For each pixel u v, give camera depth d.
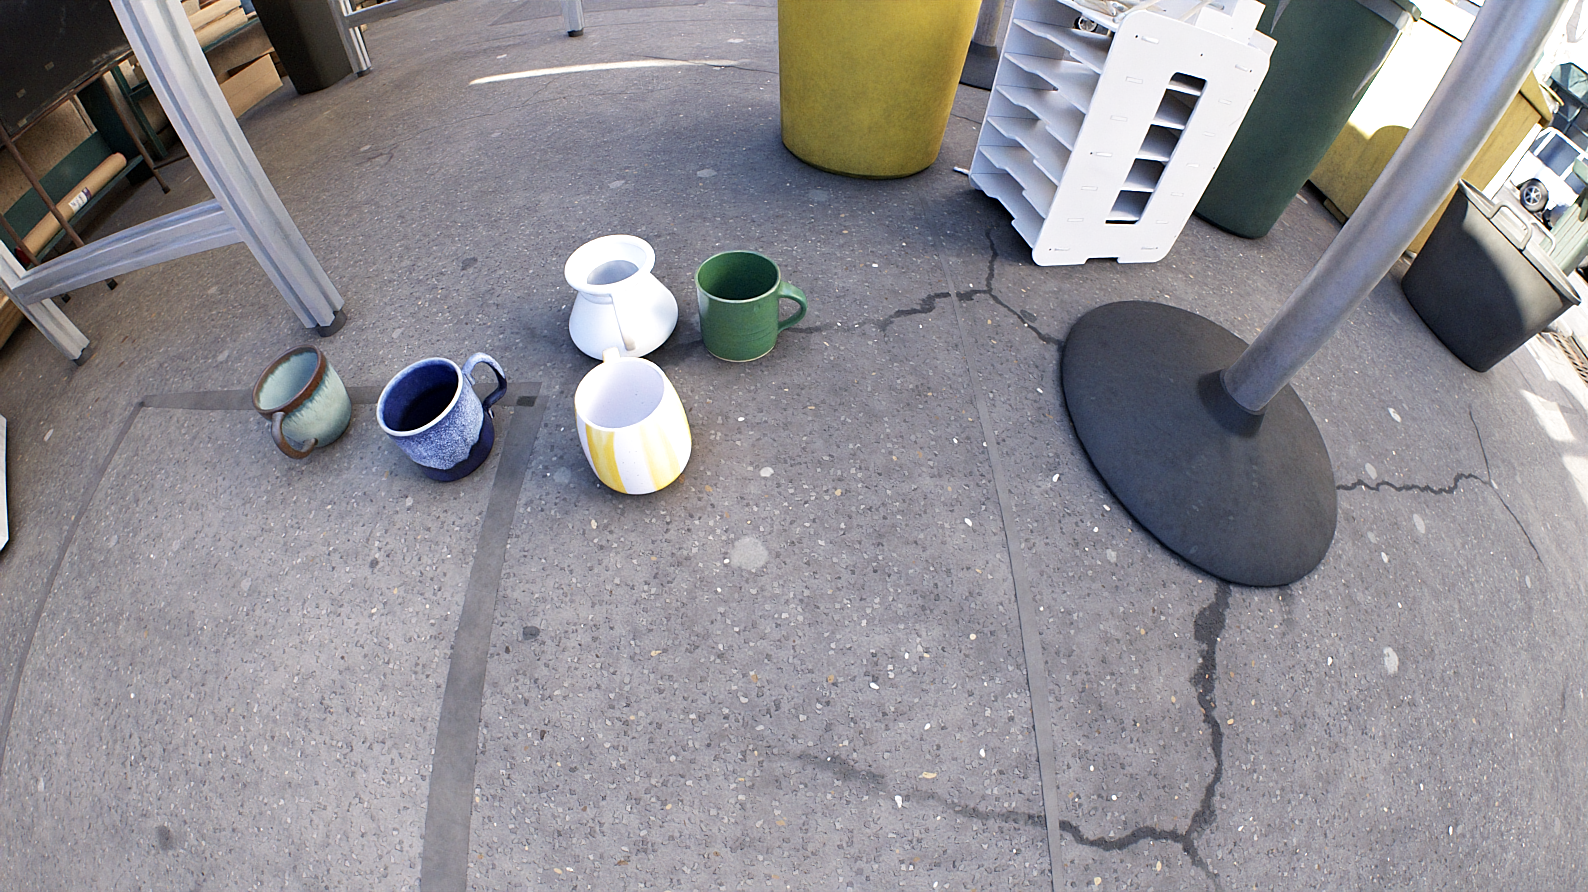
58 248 0.803
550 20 1.486
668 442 0.439
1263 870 0.292
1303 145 0.658
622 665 0.398
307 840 0.275
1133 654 0.414
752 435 0.529
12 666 0.248
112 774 0.243
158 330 0.595
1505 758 0.292
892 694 0.396
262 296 0.638
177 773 0.270
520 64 1.189
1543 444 0.629
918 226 0.753
